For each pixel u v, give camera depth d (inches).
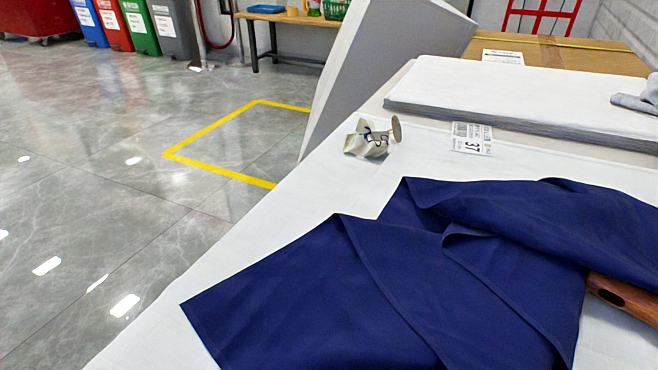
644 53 46.93
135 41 134.21
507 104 17.88
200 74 116.68
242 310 8.52
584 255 8.48
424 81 20.75
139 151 74.37
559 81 20.79
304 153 56.37
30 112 90.93
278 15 106.61
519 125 16.67
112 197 61.13
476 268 8.95
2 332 40.15
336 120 52.84
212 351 7.67
